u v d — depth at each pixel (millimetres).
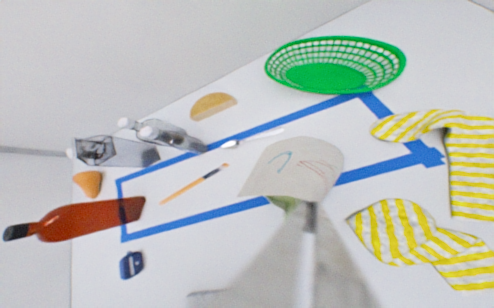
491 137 230
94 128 521
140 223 428
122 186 489
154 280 372
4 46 260
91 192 494
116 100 433
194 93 478
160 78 403
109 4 246
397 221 234
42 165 547
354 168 286
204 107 410
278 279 50
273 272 53
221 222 349
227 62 411
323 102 335
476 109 248
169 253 375
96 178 501
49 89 351
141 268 379
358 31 346
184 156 431
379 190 266
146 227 418
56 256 468
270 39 381
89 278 444
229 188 362
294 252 62
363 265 250
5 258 399
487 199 216
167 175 436
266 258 59
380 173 271
